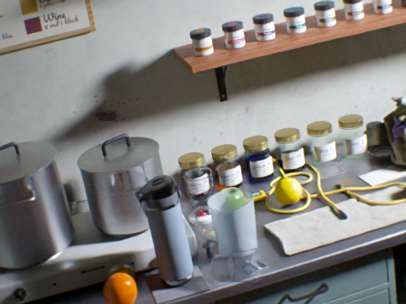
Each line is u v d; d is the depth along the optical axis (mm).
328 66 2520
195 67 2189
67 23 2262
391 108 2623
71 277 2029
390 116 2485
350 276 2085
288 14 2282
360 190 2301
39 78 2305
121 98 2385
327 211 2214
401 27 2542
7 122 2321
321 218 2188
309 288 2064
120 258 2046
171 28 2357
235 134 2513
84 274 2035
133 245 2075
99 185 2061
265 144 2421
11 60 2268
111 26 2311
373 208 2185
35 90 2313
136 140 2176
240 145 2528
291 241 2107
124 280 1915
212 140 2500
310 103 2544
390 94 2606
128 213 2078
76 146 2396
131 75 2371
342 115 2585
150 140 2169
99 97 2368
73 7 2253
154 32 2348
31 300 2022
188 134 2474
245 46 2268
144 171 2063
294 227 2166
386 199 2215
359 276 2093
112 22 2308
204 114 2466
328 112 2569
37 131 2352
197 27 2376
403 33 2550
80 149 2402
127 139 2129
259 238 2156
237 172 2415
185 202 2417
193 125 2469
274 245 2110
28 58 2279
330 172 2436
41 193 2000
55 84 2322
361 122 2451
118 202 2067
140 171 2056
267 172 2440
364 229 2091
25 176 1958
